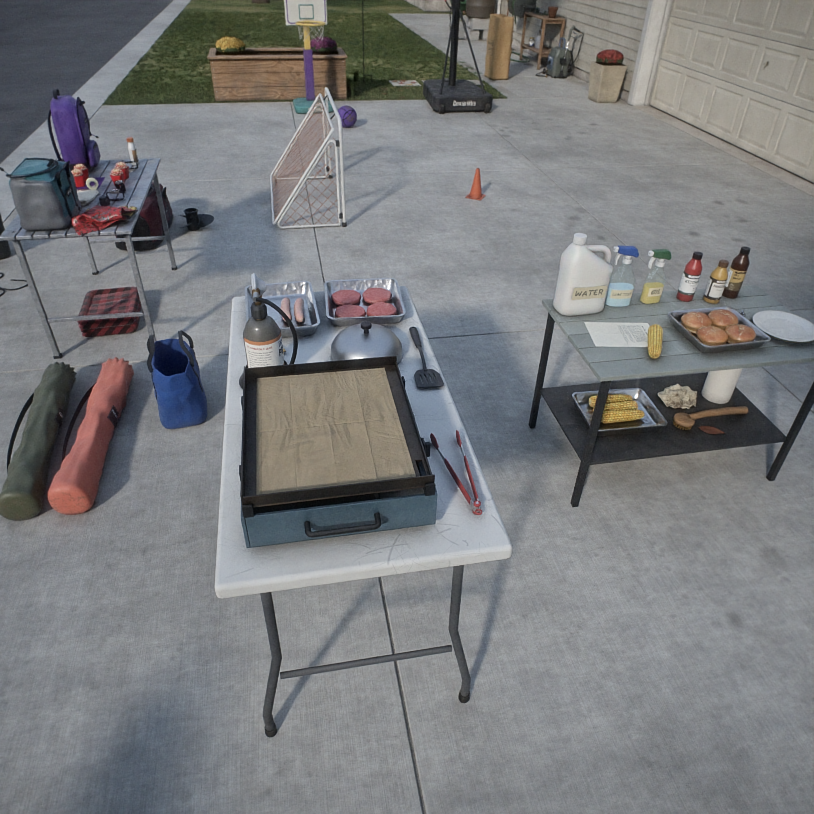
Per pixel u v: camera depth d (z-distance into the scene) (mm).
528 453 2686
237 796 1604
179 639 1951
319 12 6955
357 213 4840
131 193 3181
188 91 8096
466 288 3888
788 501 2497
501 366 3211
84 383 3001
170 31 12438
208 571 2158
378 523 1262
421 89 8531
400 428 1416
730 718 1797
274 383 1541
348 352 1805
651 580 2177
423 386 1759
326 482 1274
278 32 12545
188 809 1577
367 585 2131
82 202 3021
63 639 1939
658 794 1633
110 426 2647
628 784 1651
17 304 3590
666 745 1733
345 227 4612
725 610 2086
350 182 5412
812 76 5619
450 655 1934
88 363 3136
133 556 2199
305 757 1685
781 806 1615
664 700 1836
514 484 2535
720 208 5156
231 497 1418
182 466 2567
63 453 2499
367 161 5901
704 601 2113
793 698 1849
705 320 2264
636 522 2389
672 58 7568
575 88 8909
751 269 4228
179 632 1970
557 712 1800
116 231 2795
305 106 7243
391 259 4194
